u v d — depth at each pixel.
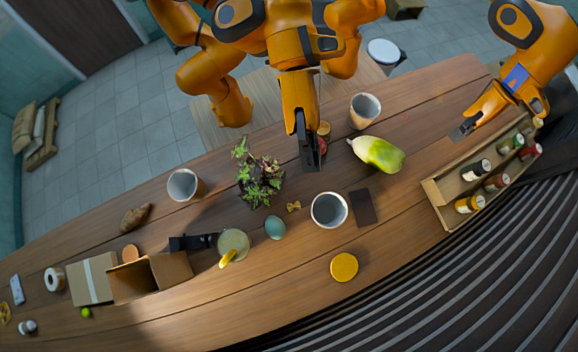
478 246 0.644
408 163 0.730
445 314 0.430
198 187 0.623
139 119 1.868
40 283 0.595
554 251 0.331
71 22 1.455
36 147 1.653
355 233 0.665
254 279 0.630
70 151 1.797
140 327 0.573
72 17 1.421
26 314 0.536
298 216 0.686
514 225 0.593
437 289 0.559
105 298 0.573
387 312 0.592
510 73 0.292
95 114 1.917
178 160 1.731
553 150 0.660
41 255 0.634
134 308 0.593
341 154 0.745
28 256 0.628
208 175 0.733
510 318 0.267
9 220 1.393
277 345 0.679
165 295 0.612
